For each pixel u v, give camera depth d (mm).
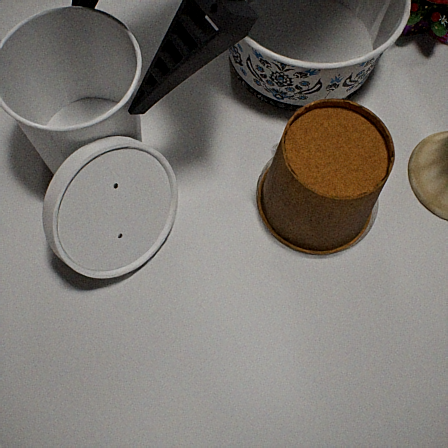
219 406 416
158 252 456
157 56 362
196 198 473
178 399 417
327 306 444
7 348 426
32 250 454
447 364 431
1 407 412
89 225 403
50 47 431
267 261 456
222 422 412
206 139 492
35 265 449
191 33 338
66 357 425
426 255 461
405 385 425
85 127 373
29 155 482
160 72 369
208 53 344
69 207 388
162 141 490
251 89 502
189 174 480
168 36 352
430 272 456
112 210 411
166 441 407
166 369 425
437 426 415
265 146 491
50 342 429
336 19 531
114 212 413
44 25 412
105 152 391
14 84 419
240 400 418
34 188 472
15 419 409
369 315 443
